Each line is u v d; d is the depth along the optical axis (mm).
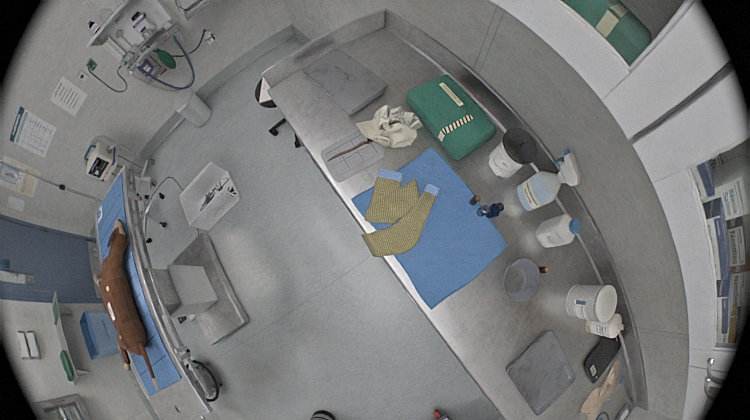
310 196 1695
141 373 652
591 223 553
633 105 125
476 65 661
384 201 698
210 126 1931
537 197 584
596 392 470
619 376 470
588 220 562
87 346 916
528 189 616
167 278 1098
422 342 1436
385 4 774
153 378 575
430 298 643
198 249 1559
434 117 681
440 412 1298
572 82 387
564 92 431
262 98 1327
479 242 665
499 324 608
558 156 586
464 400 1305
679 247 112
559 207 666
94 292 1410
